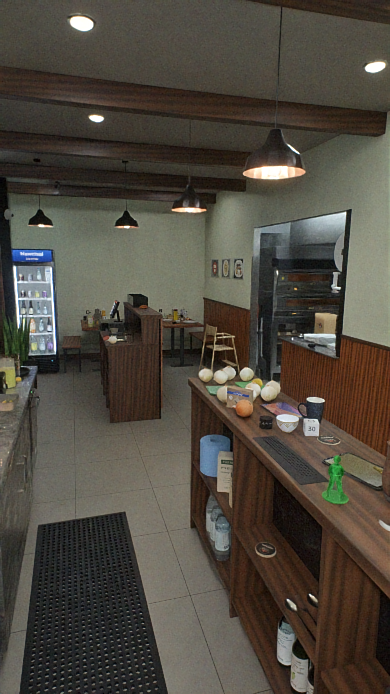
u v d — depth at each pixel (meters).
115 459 4.086
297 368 5.145
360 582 1.432
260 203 5.989
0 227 6.154
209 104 3.204
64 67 2.826
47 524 3.061
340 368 4.315
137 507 3.294
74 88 2.954
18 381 3.354
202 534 2.796
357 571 1.420
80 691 1.898
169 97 3.123
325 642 1.436
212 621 2.270
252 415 2.181
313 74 2.886
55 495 3.457
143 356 4.959
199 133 4.183
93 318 7.242
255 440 1.868
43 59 2.724
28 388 3.172
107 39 2.467
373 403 3.862
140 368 4.975
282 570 1.911
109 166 5.664
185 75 2.911
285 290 6.538
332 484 1.404
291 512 2.050
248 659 2.063
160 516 3.181
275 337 6.610
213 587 2.501
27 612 2.324
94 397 5.943
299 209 4.985
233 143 4.517
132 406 5.031
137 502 3.362
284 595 1.770
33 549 2.817
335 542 1.376
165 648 2.114
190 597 2.426
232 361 7.265
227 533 2.520
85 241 7.923
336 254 4.539
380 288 3.733
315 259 6.465
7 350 5.326
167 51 2.591
